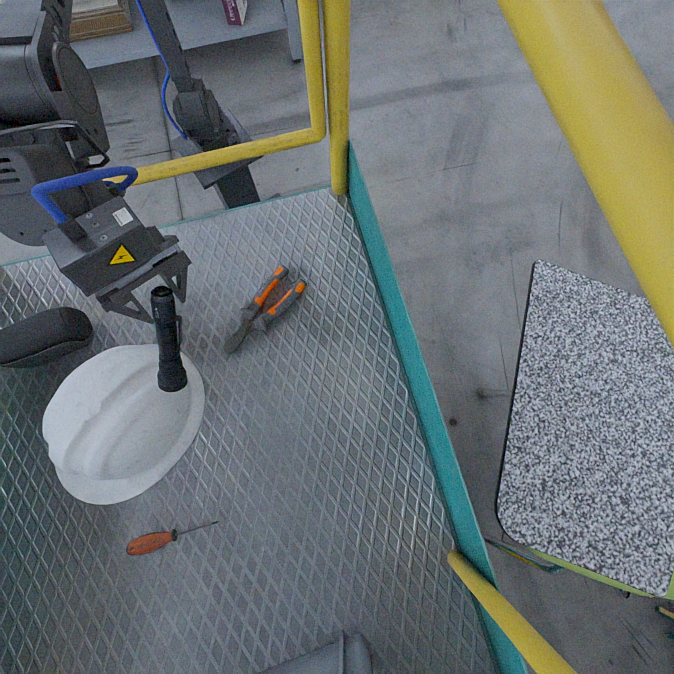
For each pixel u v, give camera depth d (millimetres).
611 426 722
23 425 680
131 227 293
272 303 735
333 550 624
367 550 623
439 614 599
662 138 121
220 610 603
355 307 731
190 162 620
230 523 636
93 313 733
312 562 619
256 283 746
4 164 291
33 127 318
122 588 613
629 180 124
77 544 630
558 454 710
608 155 129
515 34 159
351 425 675
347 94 568
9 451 669
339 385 693
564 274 803
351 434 671
